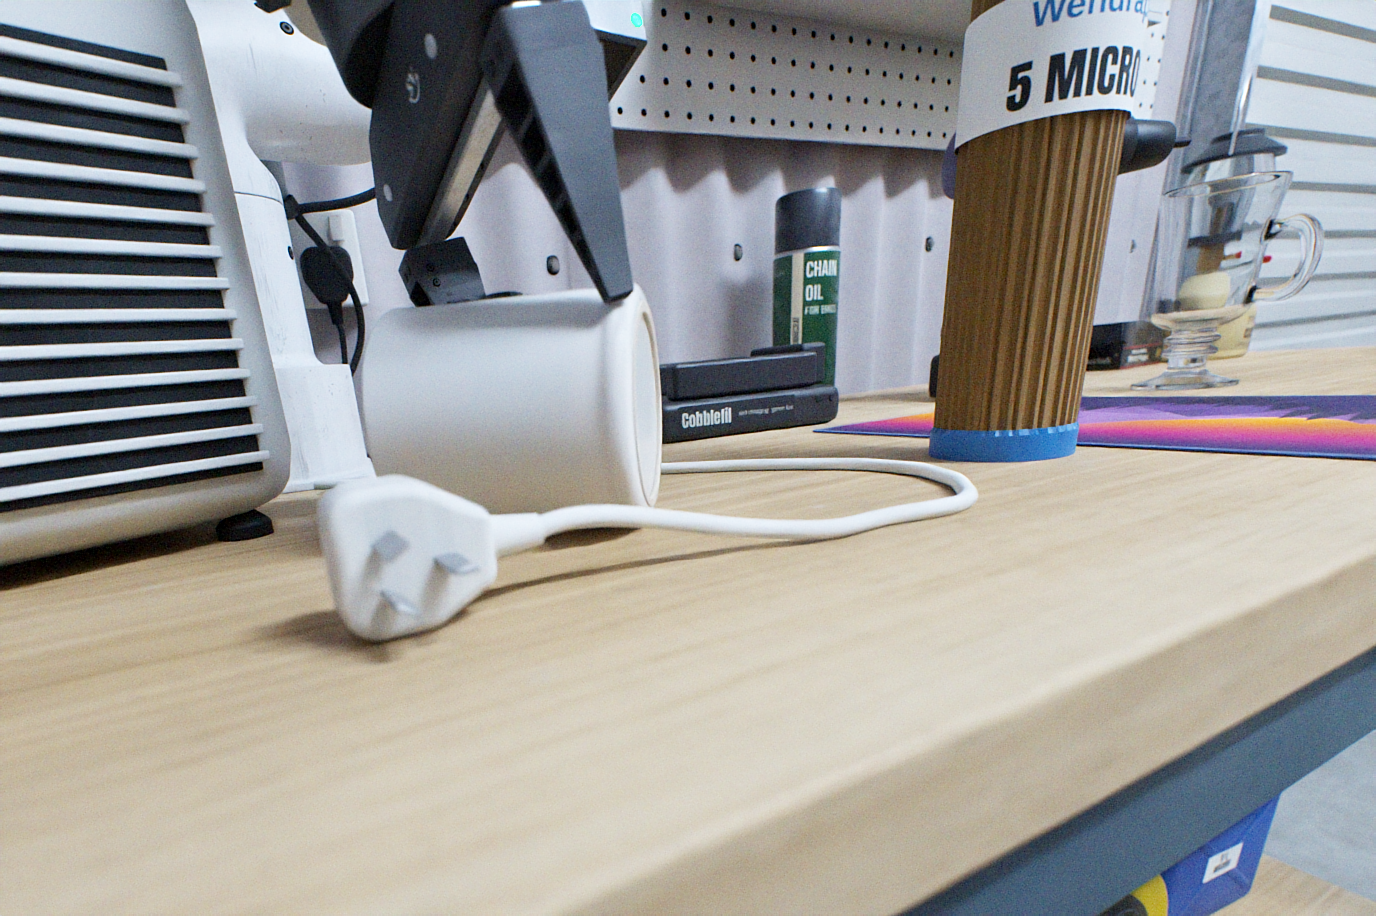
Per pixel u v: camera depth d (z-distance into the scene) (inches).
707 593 7.25
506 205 24.69
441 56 8.21
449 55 8.08
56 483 9.52
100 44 9.10
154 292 10.03
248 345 11.23
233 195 10.96
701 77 25.50
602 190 8.09
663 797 3.93
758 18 25.86
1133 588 6.33
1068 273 11.66
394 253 24.00
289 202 18.36
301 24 9.84
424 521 6.43
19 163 8.66
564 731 4.75
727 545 9.00
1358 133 45.72
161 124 9.73
